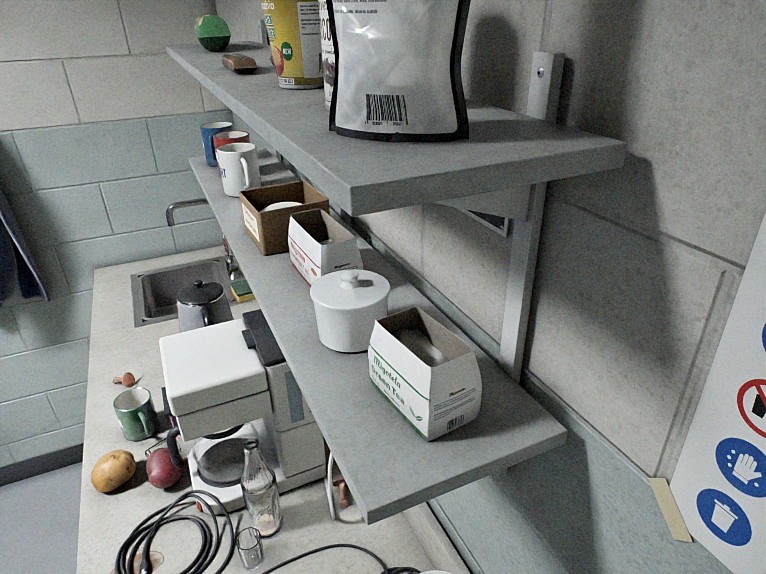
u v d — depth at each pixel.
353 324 0.579
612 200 0.407
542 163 0.336
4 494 2.166
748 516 0.358
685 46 0.328
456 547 0.862
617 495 0.477
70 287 1.973
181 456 1.096
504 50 0.483
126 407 1.218
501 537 0.706
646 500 0.445
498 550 0.723
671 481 0.413
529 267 0.498
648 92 0.358
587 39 0.395
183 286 1.998
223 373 0.895
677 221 0.360
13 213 1.789
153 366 1.438
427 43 0.331
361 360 0.592
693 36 0.322
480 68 0.522
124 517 1.018
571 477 0.534
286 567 0.923
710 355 0.359
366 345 0.600
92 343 1.541
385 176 0.302
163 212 1.996
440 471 0.452
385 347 0.506
